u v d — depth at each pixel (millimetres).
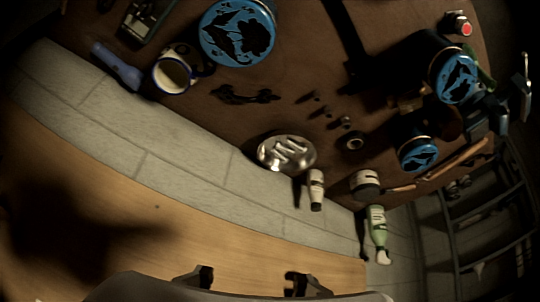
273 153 576
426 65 250
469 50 225
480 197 1055
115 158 355
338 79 388
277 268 465
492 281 618
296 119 487
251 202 538
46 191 216
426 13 232
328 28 308
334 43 329
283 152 568
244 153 602
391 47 309
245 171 574
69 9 242
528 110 177
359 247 787
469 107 322
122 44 345
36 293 122
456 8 194
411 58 297
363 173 602
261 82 417
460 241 1070
